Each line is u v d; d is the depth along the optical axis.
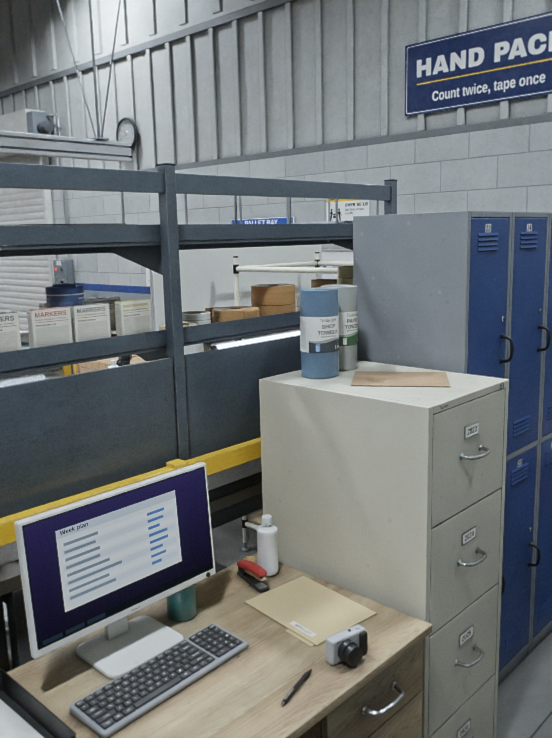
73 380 1.930
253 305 2.667
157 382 2.139
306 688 1.622
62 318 1.935
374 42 4.985
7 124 8.196
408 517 1.917
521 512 2.742
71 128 7.776
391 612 1.938
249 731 1.486
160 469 2.102
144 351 2.136
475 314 2.302
